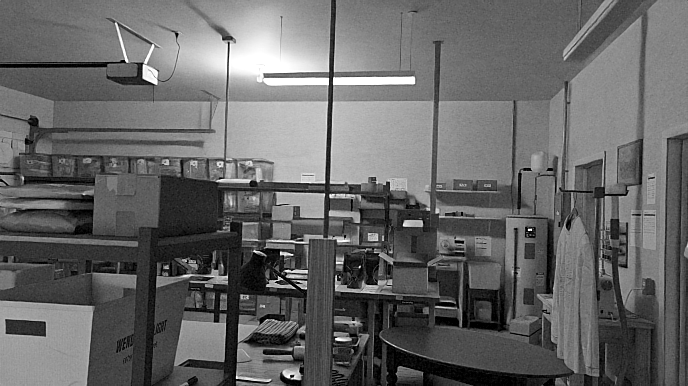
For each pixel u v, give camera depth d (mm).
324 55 5208
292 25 4375
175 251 1181
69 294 1520
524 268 6413
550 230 6677
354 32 4495
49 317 1144
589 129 5137
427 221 3992
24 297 1356
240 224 1567
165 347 1482
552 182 6645
